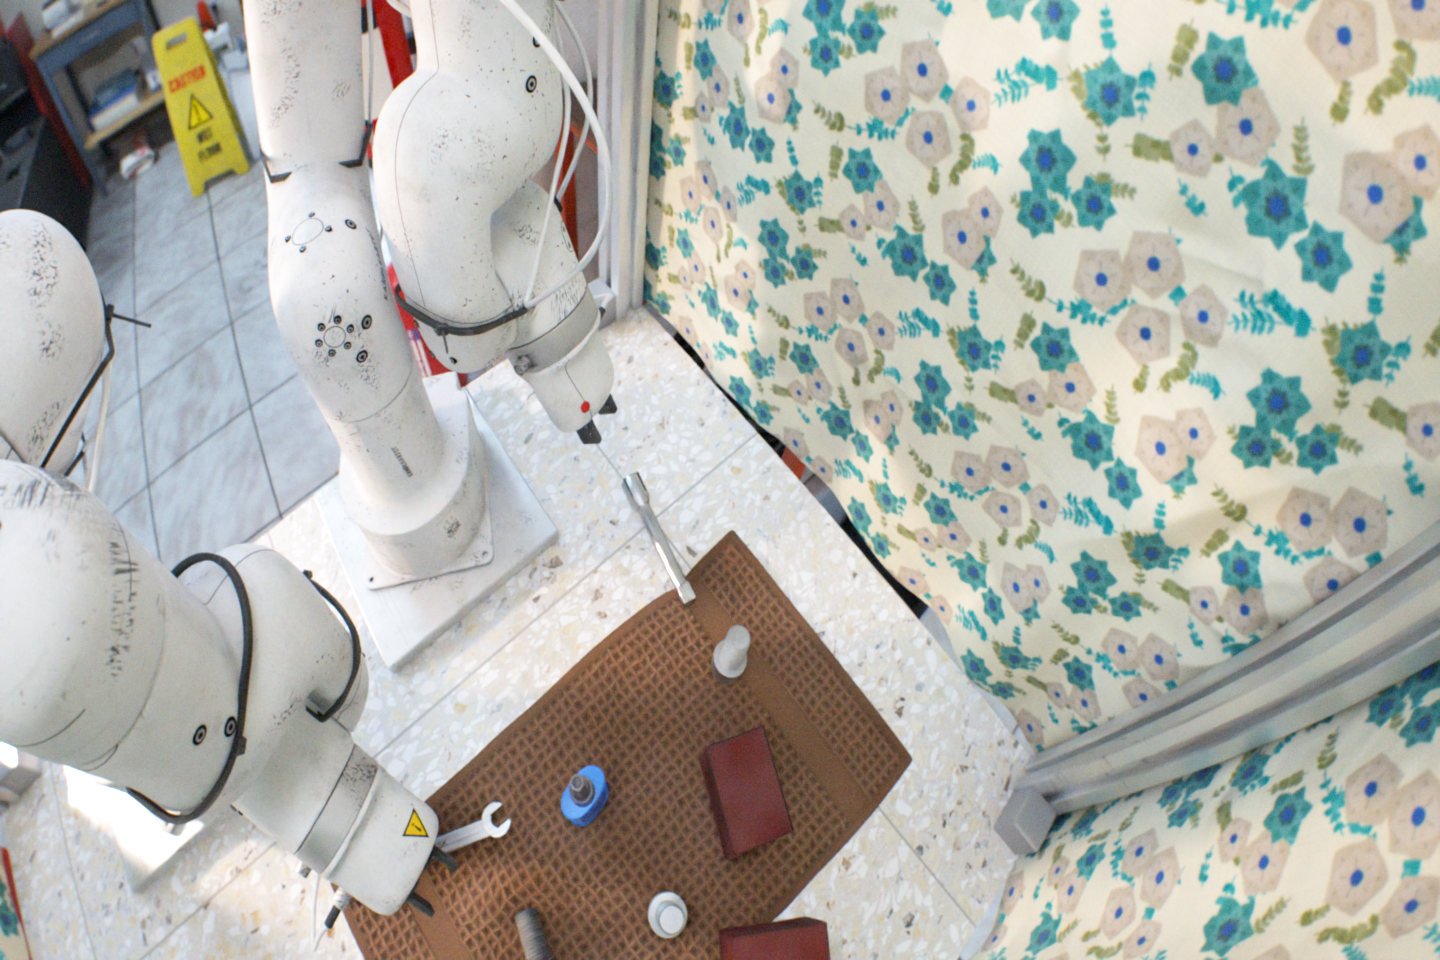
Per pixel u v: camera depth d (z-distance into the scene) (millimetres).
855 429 535
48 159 1394
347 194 312
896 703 512
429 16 223
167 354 1472
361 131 339
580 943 390
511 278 343
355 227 301
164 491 1265
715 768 418
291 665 231
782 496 598
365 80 835
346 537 496
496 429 590
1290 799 207
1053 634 425
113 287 1579
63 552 106
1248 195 199
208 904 341
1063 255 294
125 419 1341
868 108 354
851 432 542
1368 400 178
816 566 567
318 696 296
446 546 473
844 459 569
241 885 356
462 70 244
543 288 367
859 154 380
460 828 411
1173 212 233
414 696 458
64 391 152
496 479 546
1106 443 331
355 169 336
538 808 432
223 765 194
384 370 343
